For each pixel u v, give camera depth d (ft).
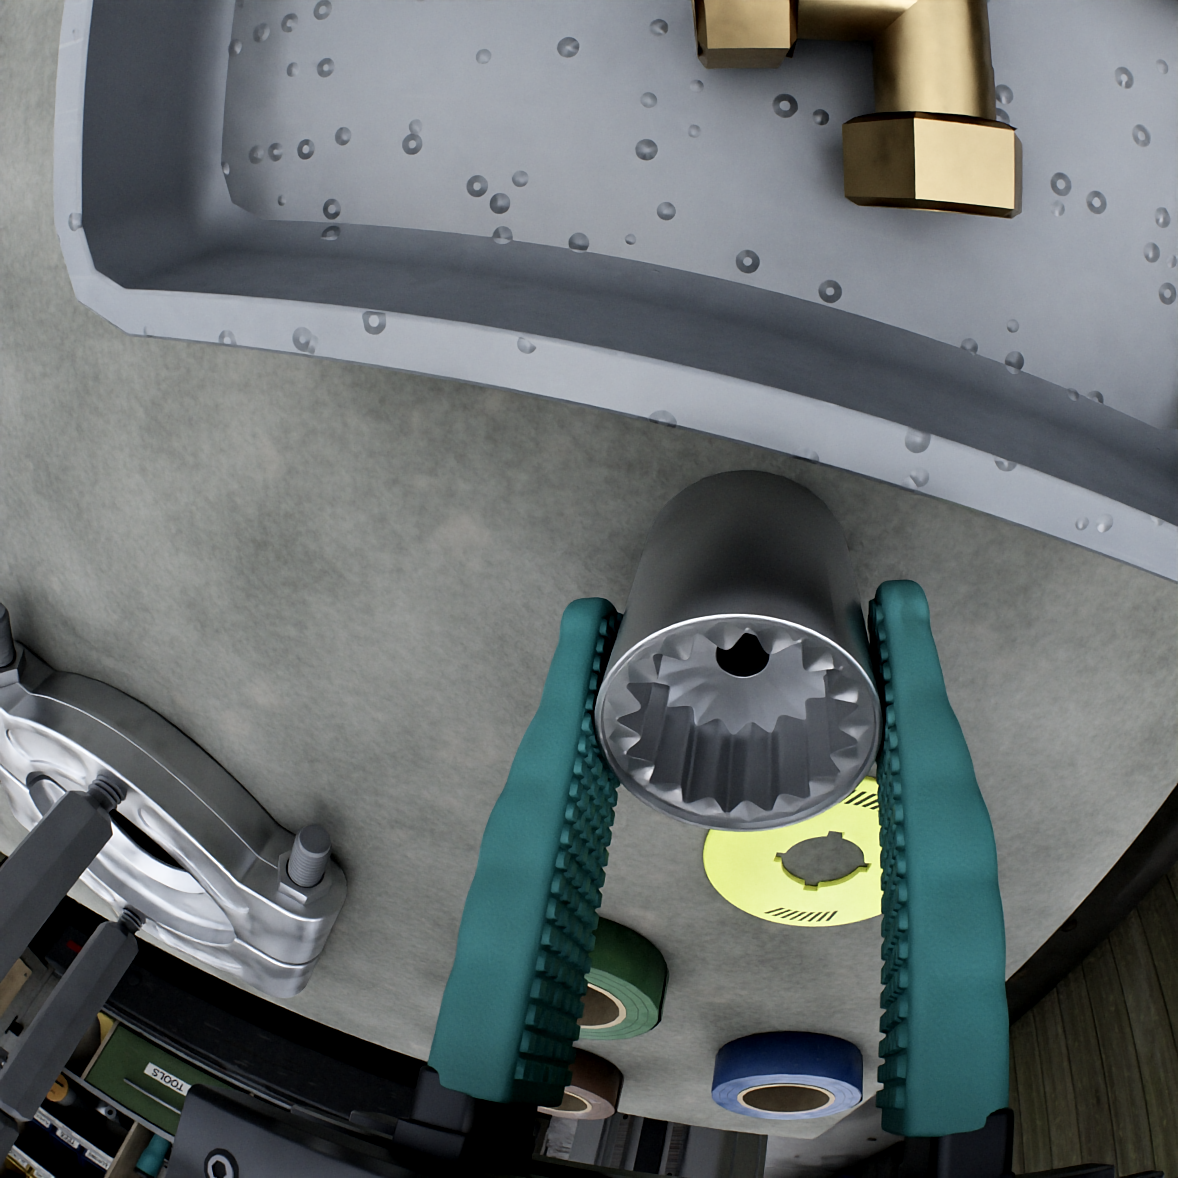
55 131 0.258
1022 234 0.282
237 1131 0.177
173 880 0.801
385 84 0.311
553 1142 9.673
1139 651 0.389
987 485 0.267
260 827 0.699
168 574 0.557
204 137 0.334
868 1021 0.700
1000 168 0.211
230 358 0.431
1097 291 0.284
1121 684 0.406
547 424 0.411
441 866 0.684
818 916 0.591
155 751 0.641
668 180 0.315
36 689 0.662
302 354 0.307
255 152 0.343
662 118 0.298
